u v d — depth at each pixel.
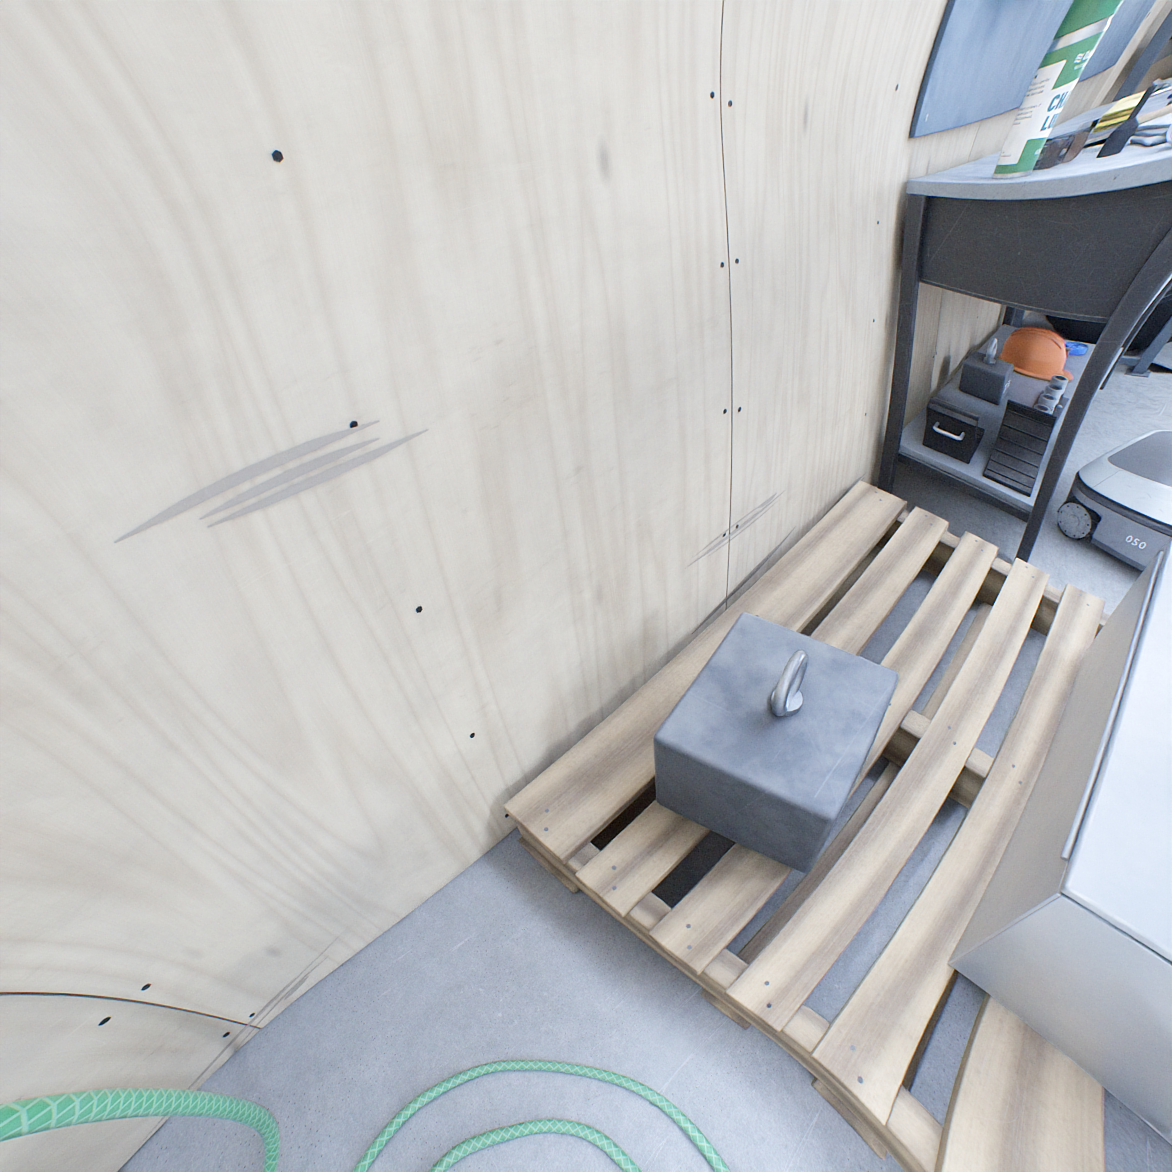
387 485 0.622
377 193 0.458
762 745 0.797
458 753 0.894
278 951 0.781
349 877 0.834
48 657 0.419
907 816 0.869
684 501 1.024
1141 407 1.998
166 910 0.605
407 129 0.443
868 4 0.784
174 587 0.488
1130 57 1.903
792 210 0.883
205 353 0.422
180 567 0.486
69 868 0.503
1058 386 1.634
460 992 0.878
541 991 0.874
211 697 0.561
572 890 0.995
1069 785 0.640
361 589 0.654
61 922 0.522
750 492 1.173
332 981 0.891
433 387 0.608
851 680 0.851
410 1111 0.728
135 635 0.473
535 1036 0.815
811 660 0.888
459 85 0.451
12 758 0.431
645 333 0.786
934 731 0.973
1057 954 0.528
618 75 0.552
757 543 1.289
